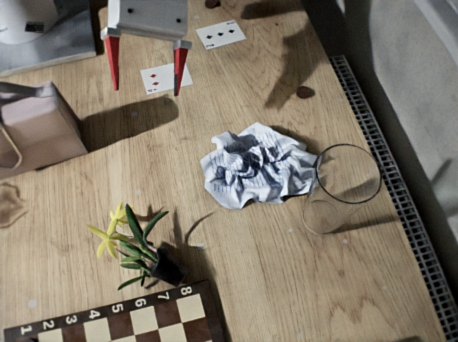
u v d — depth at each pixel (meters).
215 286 0.569
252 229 0.611
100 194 0.631
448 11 0.597
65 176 0.644
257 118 0.709
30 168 0.640
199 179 0.649
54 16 0.784
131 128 0.692
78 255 0.583
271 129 0.662
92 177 0.645
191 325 0.534
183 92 0.732
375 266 0.588
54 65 0.758
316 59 0.783
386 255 0.597
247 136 0.676
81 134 0.683
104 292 0.559
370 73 0.919
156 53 0.777
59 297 0.552
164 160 0.664
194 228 0.609
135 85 0.738
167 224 0.611
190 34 0.805
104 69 0.755
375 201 0.639
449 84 0.657
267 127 0.666
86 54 0.758
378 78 0.888
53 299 0.551
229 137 0.631
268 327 0.543
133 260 0.544
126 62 0.764
